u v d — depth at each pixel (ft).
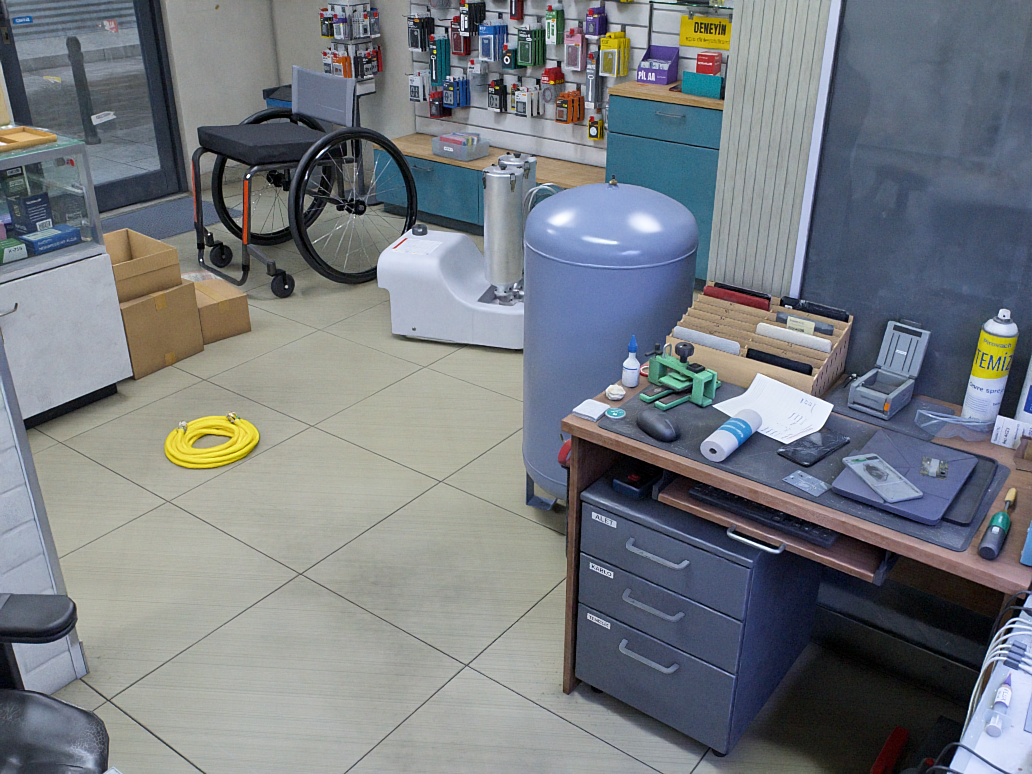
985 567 5.260
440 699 7.755
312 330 14.008
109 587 8.959
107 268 11.430
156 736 7.427
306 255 14.756
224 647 8.268
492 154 17.570
